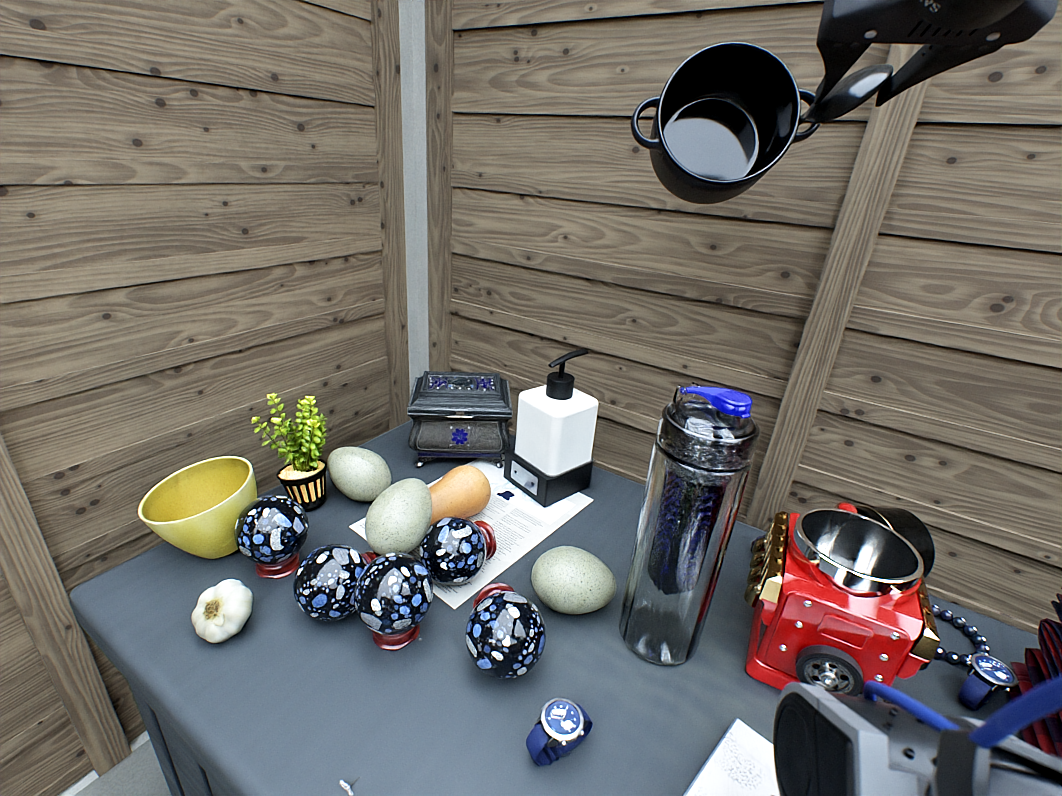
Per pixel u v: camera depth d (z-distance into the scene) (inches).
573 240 29.97
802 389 25.10
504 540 22.48
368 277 34.05
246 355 28.57
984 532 23.32
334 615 17.38
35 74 18.77
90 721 26.49
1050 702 5.11
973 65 19.01
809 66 21.62
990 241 20.13
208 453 28.28
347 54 28.43
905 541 16.39
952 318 21.62
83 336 22.18
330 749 14.36
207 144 24.02
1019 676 16.81
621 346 30.31
